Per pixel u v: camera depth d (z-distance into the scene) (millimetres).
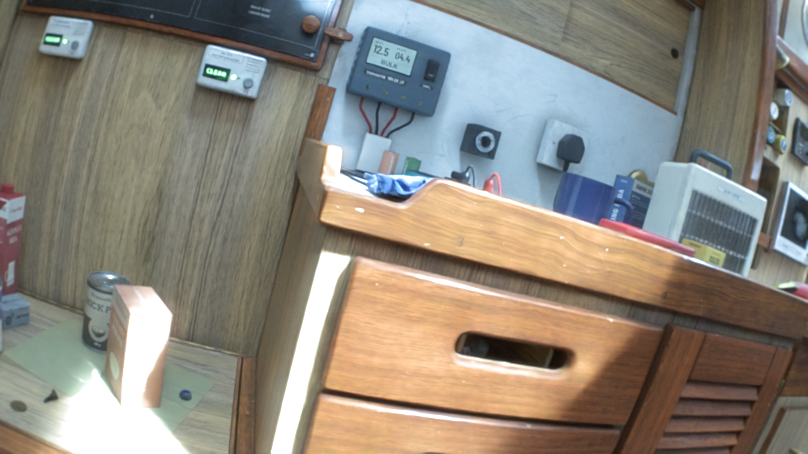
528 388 520
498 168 977
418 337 482
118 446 536
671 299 543
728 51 933
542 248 492
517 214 480
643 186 909
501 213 476
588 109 997
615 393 550
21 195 723
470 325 491
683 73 1045
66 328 754
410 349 482
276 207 901
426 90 884
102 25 765
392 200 535
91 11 738
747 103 869
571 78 977
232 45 817
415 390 491
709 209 761
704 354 576
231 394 775
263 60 826
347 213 445
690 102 1045
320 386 488
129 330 605
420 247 467
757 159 836
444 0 902
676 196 764
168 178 848
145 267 865
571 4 966
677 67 1047
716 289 559
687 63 1035
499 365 515
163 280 877
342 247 468
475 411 514
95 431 541
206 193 869
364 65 854
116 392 635
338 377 472
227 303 911
